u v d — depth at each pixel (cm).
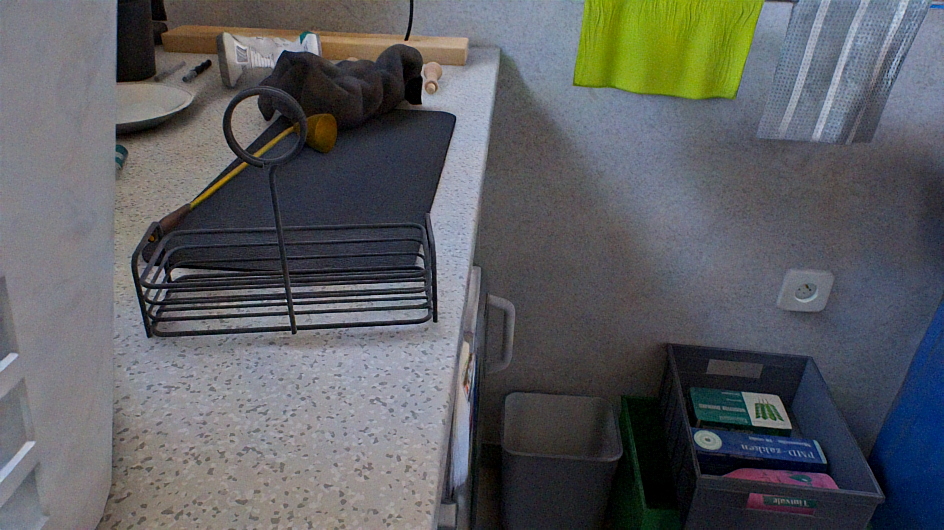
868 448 139.3
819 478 108.2
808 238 116.3
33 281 18.3
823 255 117.8
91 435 23.6
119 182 54.4
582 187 114.3
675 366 121.7
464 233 48.5
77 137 18.9
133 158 59.0
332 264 43.4
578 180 113.7
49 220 18.4
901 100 103.6
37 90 16.8
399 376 34.4
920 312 122.2
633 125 108.3
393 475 28.7
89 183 20.2
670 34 87.6
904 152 107.7
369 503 27.4
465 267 44.3
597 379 134.8
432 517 27.1
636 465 118.2
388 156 60.4
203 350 35.7
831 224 114.7
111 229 22.9
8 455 28.5
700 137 108.6
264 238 46.2
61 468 21.8
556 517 129.0
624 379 134.3
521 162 112.7
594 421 137.0
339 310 36.5
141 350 35.6
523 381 136.3
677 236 117.7
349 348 36.3
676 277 121.9
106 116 20.7
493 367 118.3
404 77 71.5
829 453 113.7
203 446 29.8
